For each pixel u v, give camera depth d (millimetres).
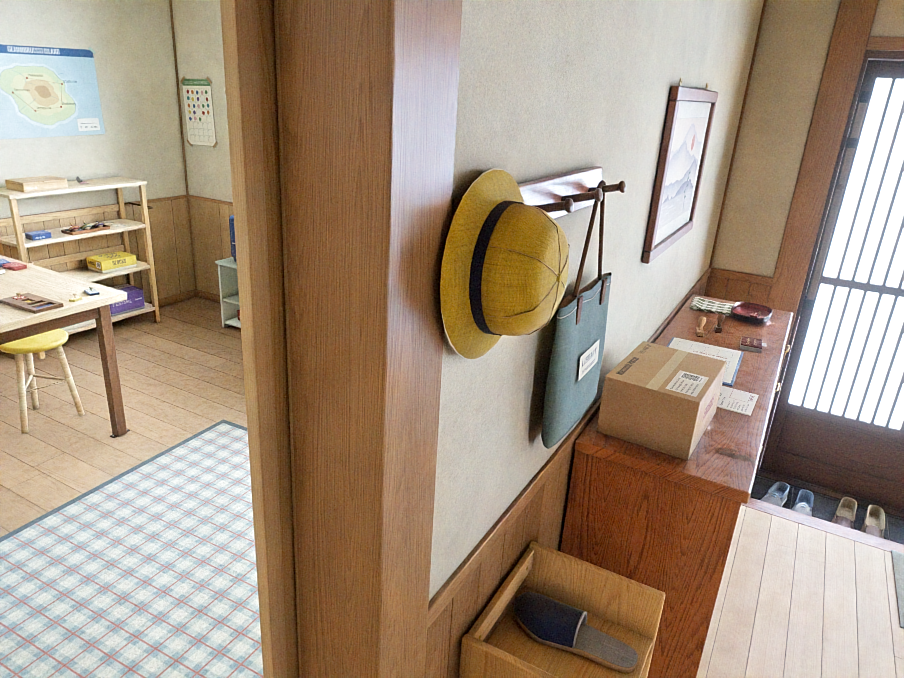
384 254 706
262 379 804
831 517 3184
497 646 1326
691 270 2802
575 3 1030
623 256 1681
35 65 3929
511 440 1236
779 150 3020
